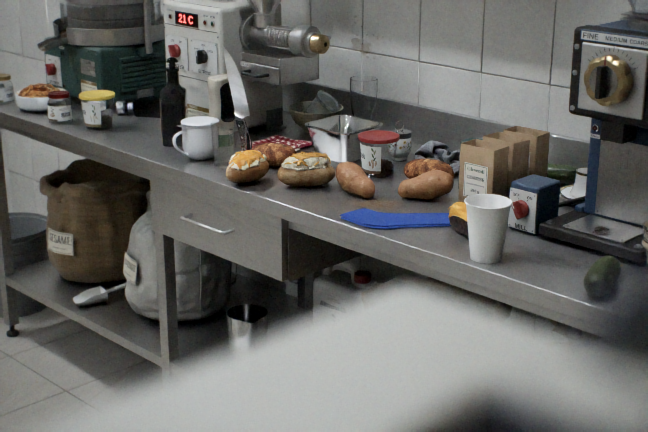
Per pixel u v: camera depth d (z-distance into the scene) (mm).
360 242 2276
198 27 2917
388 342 283
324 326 292
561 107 2591
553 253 2136
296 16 3165
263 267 2567
